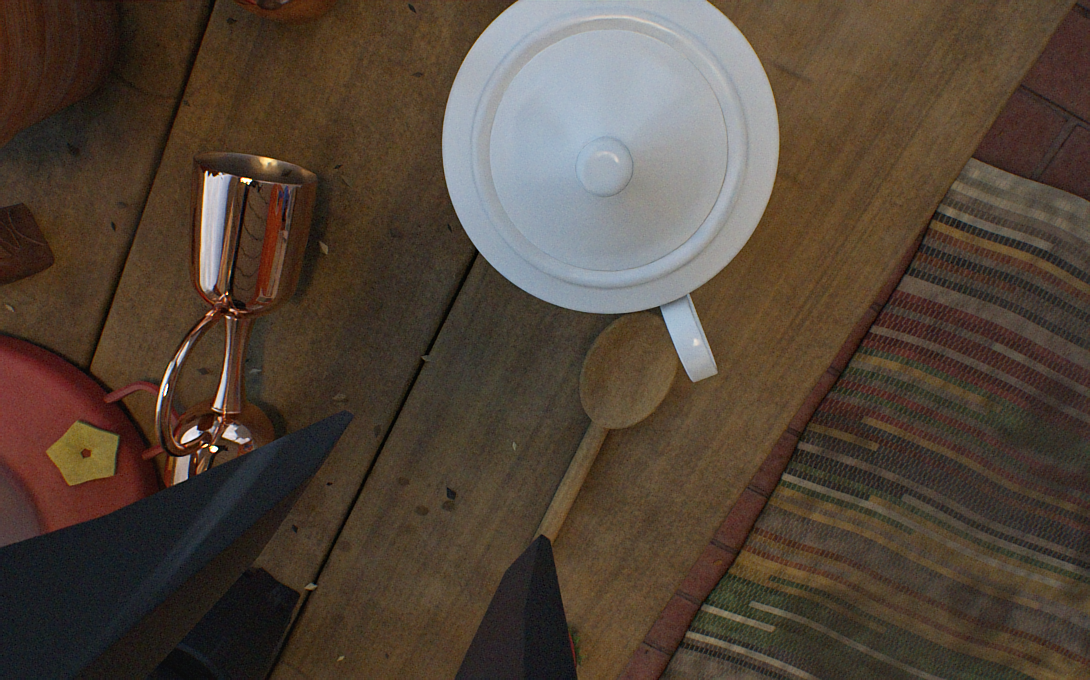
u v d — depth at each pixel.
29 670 0.061
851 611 1.260
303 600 0.376
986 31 0.279
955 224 1.068
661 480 0.340
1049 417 1.140
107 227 0.327
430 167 0.309
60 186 0.323
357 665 0.382
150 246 0.328
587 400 0.321
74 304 0.338
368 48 0.297
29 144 0.319
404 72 0.299
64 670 0.063
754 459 0.333
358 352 0.334
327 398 0.341
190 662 0.315
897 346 1.123
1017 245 1.070
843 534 1.220
